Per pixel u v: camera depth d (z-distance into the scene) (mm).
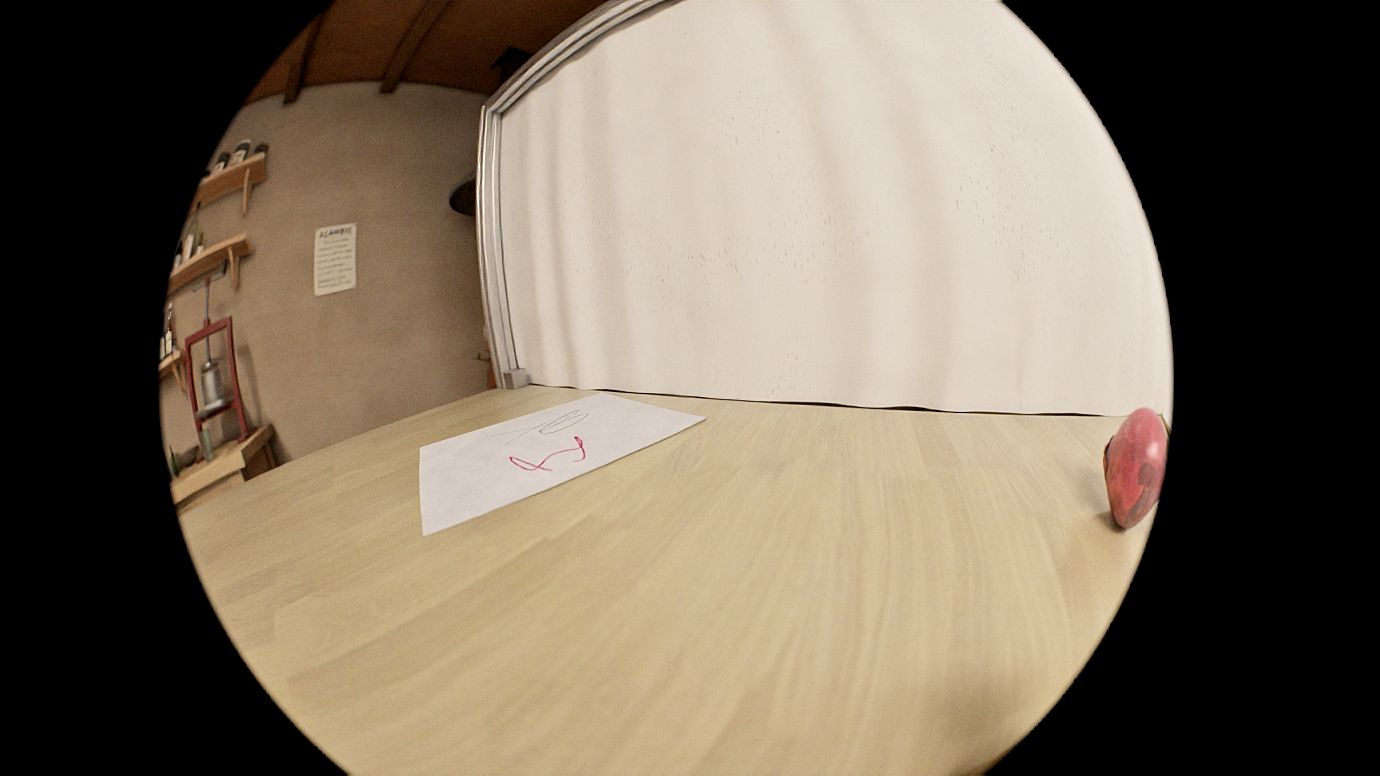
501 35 683
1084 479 64
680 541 154
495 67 923
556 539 161
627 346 455
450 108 979
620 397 448
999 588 59
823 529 143
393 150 816
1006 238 161
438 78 795
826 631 84
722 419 322
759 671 74
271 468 450
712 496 192
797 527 149
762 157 286
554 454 277
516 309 604
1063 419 136
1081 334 114
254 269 365
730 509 176
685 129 319
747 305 343
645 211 385
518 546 154
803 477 196
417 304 1116
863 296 272
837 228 271
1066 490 73
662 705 66
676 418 339
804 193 279
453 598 108
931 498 137
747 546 143
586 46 344
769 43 220
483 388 1442
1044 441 128
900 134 194
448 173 1109
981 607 57
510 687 67
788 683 67
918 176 201
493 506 193
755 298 336
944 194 188
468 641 85
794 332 328
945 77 122
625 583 127
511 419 395
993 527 93
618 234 412
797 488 185
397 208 936
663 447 273
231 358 265
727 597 113
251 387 420
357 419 889
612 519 179
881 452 204
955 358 227
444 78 820
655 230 385
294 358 619
